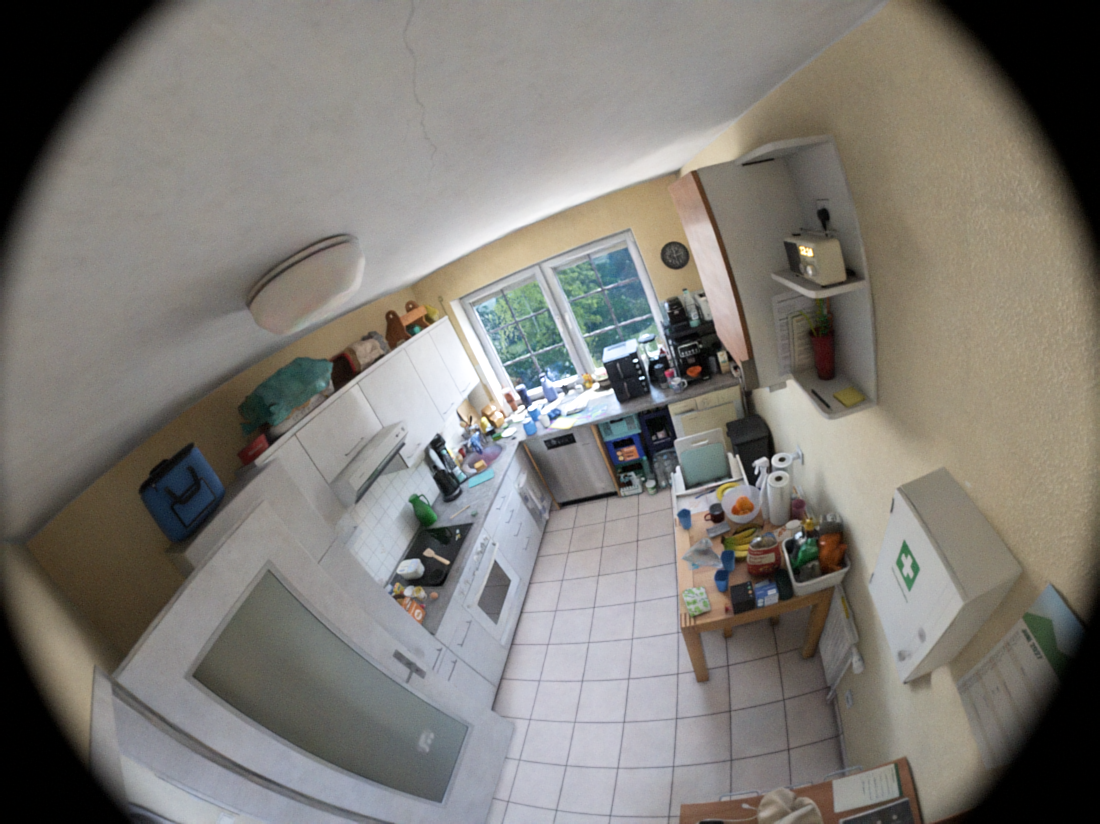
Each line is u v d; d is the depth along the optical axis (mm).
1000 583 234
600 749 1521
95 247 143
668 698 1664
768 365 1073
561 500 3620
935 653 341
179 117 118
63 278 126
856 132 397
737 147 1049
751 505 1686
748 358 1080
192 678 550
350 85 230
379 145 406
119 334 300
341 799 736
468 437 3591
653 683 1794
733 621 1311
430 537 2543
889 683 633
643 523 3053
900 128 281
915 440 578
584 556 3007
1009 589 235
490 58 292
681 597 1503
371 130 350
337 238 707
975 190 201
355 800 778
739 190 831
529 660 2282
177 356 613
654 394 3039
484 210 1389
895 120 280
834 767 838
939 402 459
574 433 3215
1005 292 217
